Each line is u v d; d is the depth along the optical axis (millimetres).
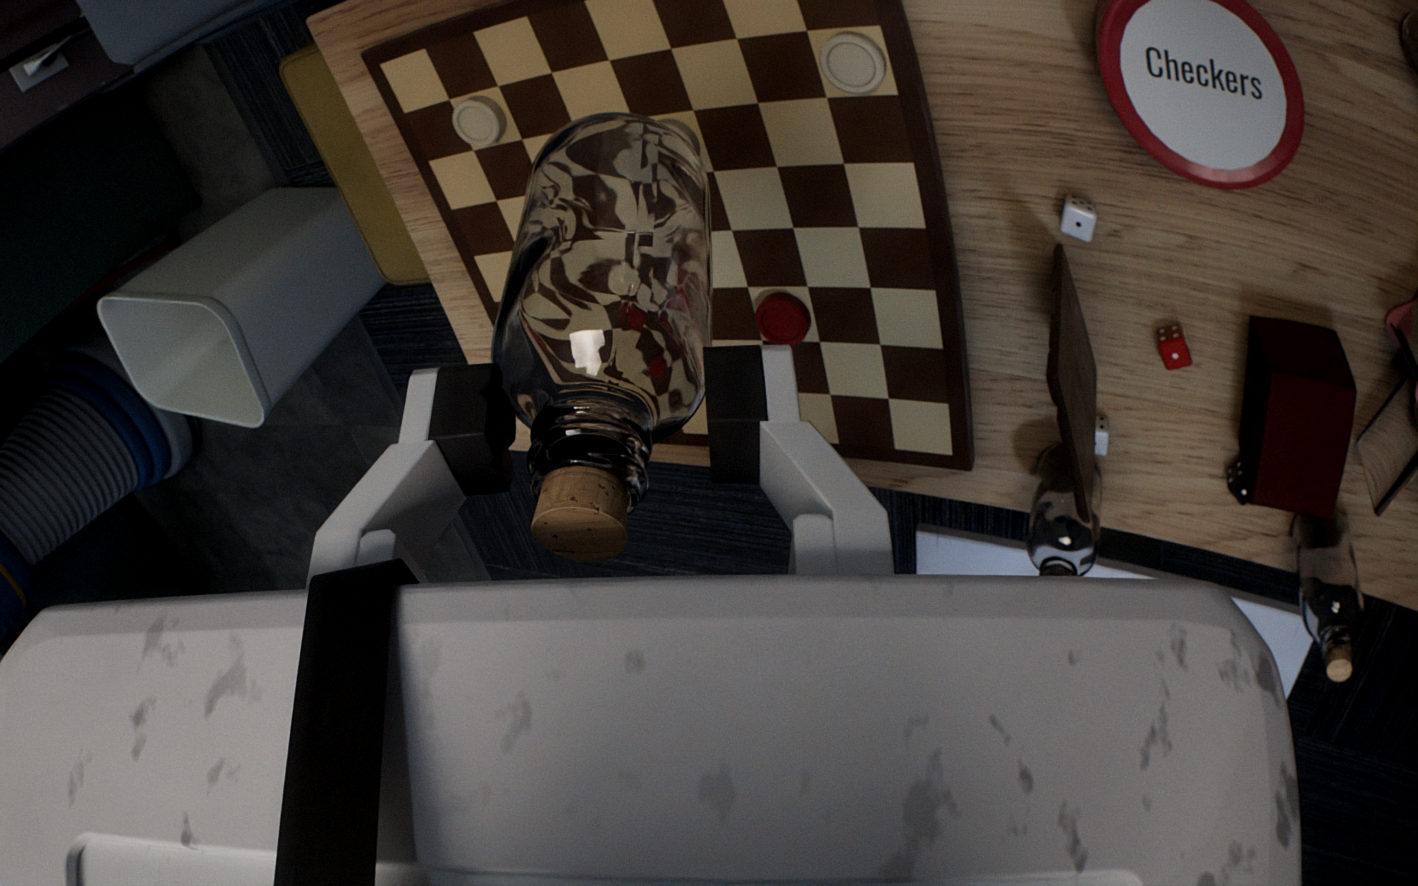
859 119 305
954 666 95
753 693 101
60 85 1230
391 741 112
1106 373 334
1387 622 917
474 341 573
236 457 2768
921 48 268
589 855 101
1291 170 188
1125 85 193
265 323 1462
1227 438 308
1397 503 245
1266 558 334
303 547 3024
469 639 114
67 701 130
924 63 273
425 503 145
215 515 3200
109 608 135
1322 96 149
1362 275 192
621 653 107
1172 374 308
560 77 366
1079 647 91
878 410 428
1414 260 161
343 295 1622
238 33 1380
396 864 107
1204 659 84
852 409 438
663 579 111
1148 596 90
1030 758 89
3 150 1339
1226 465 318
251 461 2738
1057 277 286
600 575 2256
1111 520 393
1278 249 221
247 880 114
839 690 98
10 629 3116
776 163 347
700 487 1814
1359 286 197
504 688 110
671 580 110
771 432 122
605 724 105
